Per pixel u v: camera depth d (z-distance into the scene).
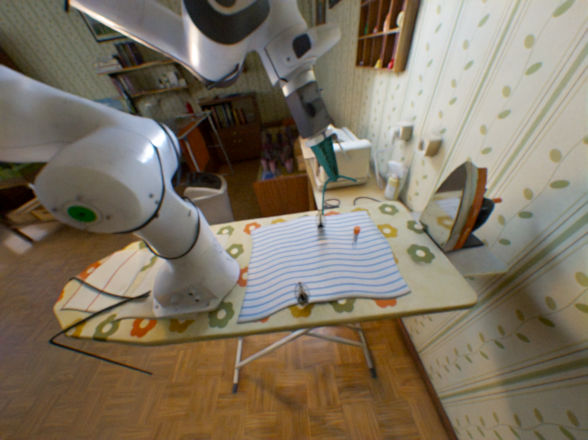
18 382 1.158
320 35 0.252
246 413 0.937
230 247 0.595
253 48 0.308
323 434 0.854
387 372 0.987
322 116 0.363
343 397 0.937
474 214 0.427
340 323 0.402
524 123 0.416
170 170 0.312
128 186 0.214
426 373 0.921
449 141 0.618
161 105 2.874
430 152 0.674
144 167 0.241
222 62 0.291
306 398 0.951
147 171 0.244
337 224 0.611
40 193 0.189
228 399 0.984
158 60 2.531
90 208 0.198
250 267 0.527
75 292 0.536
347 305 0.419
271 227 0.639
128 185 0.214
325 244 0.556
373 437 0.829
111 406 1.019
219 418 0.935
